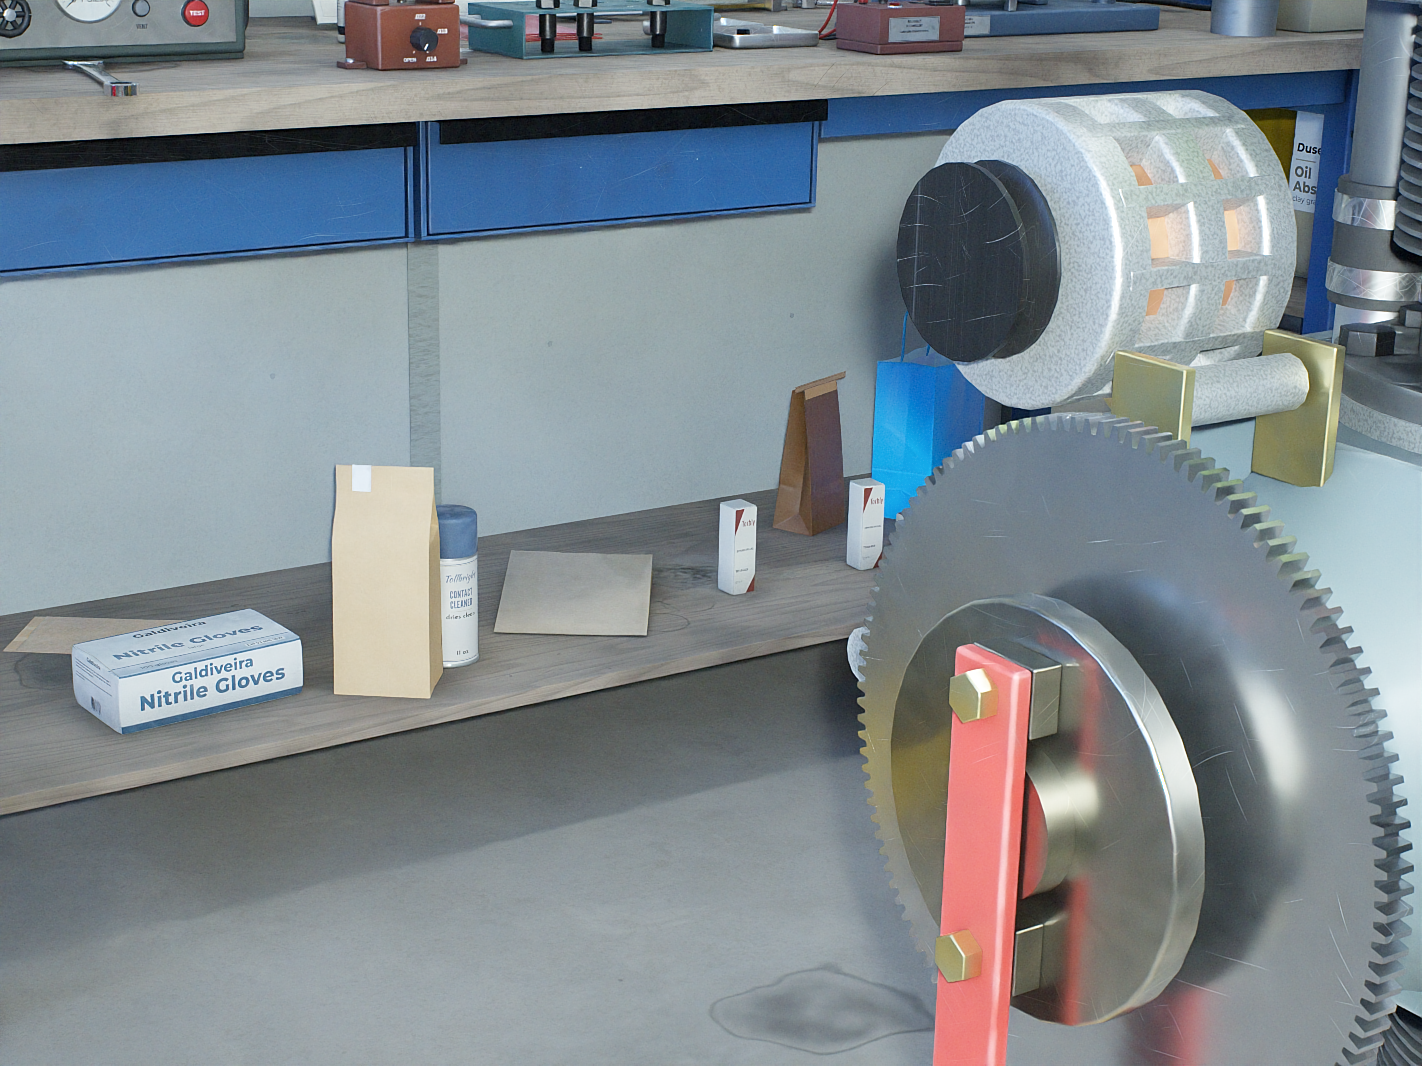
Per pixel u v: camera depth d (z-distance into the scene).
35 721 2.415
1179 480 0.743
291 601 2.798
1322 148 2.992
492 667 2.598
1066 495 0.790
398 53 2.254
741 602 2.832
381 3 2.241
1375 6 1.016
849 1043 2.249
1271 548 0.714
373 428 3.034
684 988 2.347
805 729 3.022
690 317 3.266
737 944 2.441
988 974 0.783
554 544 3.040
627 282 3.192
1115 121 0.857
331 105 2.134
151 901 2.506
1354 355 0.908
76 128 2.008
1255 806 0.735
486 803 2.774
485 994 2.326
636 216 2.407
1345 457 0.860
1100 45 2.686
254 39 2.528
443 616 2.576
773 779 2.863
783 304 3.350
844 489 3.321
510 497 3.179
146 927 2.448
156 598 2.798
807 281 3.363
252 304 2.894
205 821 2.707
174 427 2.880
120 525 2.874
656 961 2.401
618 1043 2.239
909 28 2.525
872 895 2.560
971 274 0.841
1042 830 0.761
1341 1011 0.717
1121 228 0.813
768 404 3.383
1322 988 0.722
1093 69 2.634
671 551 3.022
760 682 3.183
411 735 2.973
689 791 2.822
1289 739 0.718
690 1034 2.258
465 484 3.134
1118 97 0.864
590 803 2.781
